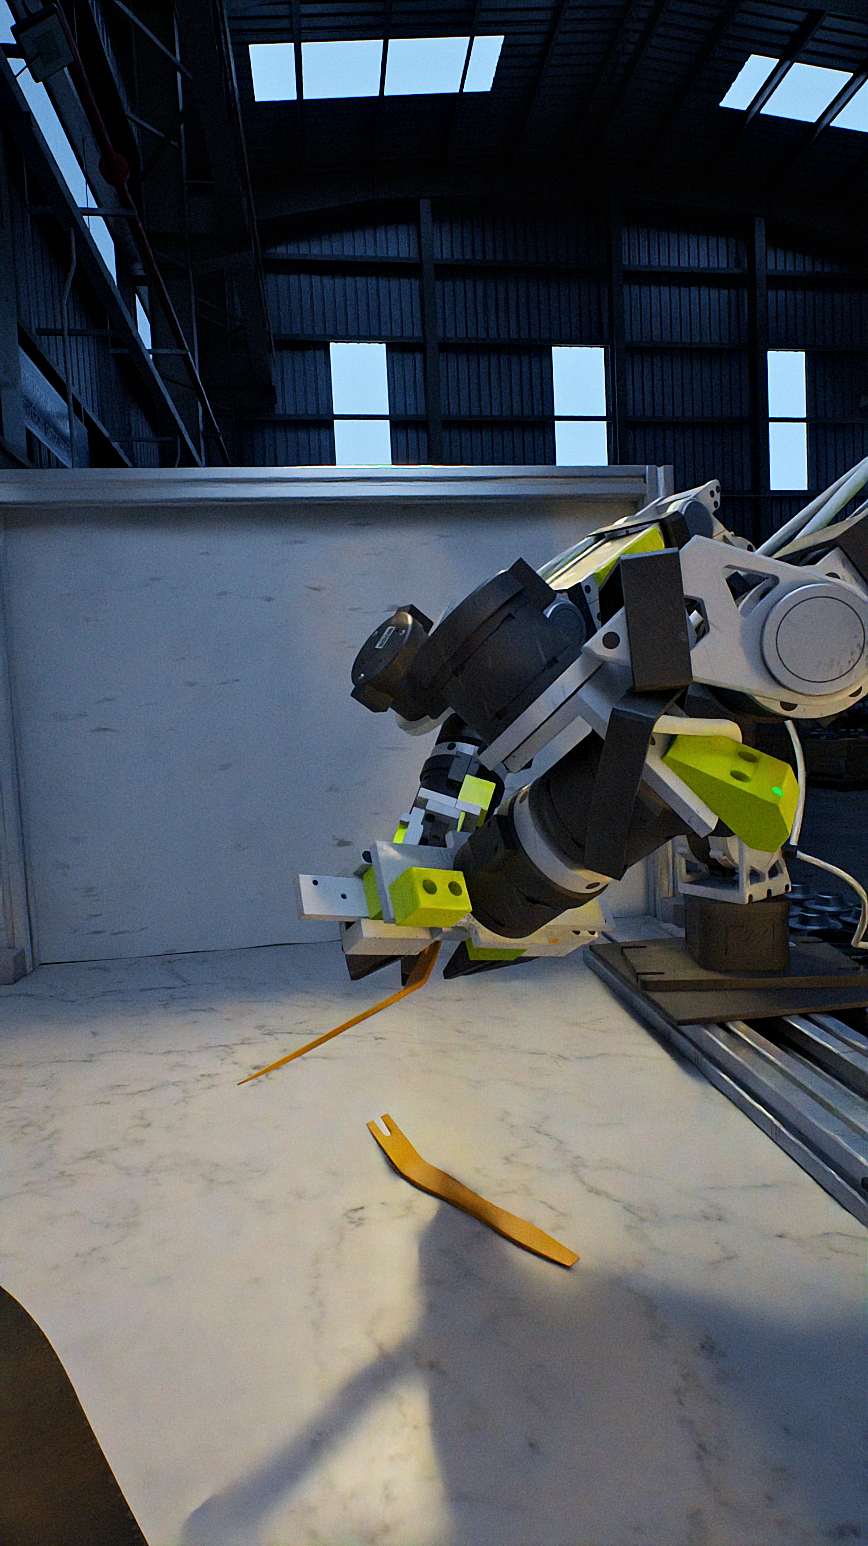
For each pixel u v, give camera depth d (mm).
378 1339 386
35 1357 382
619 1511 296
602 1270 427
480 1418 339
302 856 1098
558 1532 290
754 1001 684
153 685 1061
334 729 1098
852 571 294
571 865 340
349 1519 298
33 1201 515
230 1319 404
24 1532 289
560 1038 737
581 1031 751
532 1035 747
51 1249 466
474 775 529
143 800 1067
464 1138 569
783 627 288
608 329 14365
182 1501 308
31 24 3246
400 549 1094
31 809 1052
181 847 1080
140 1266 447
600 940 911
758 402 14515
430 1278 427
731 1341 374
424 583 1102
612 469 1080
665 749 312
